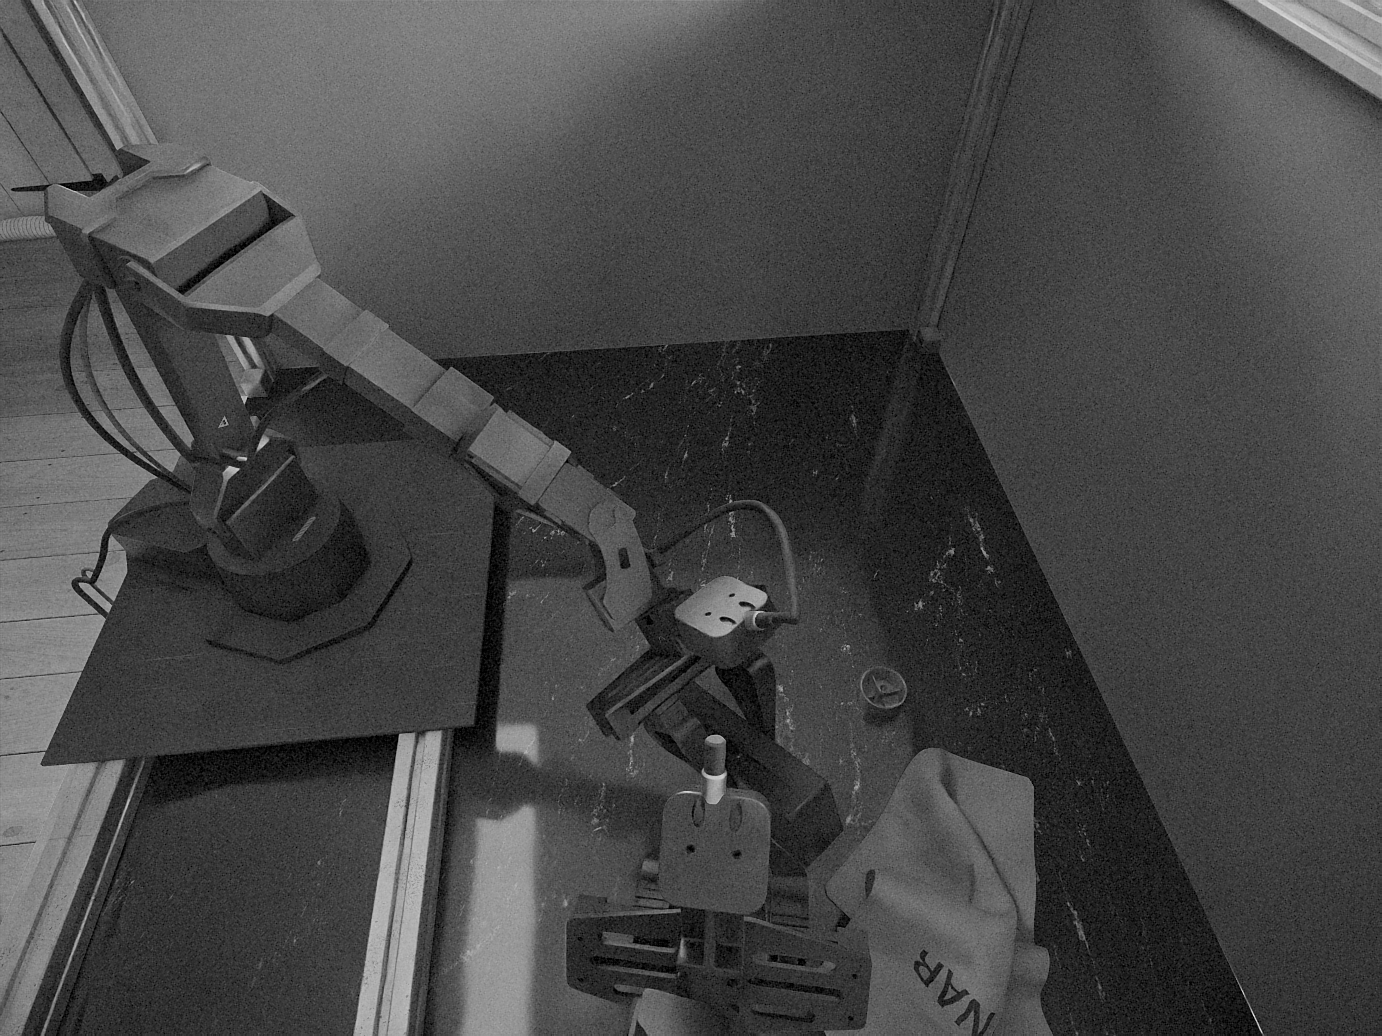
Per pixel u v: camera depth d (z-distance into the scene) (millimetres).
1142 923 635
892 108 890
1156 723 684
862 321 1123
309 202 908
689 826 330
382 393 477
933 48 844
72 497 1880
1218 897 623
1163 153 620
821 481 949
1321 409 495
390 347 488
